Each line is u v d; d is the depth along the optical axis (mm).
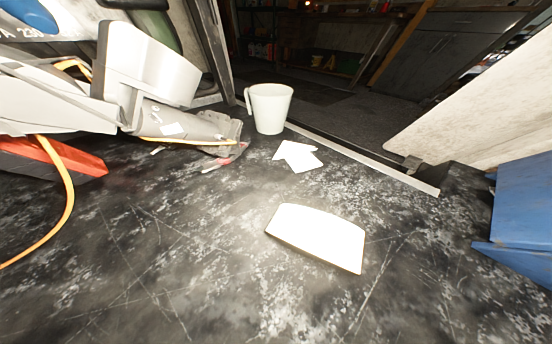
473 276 184
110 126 110
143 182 276
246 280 176
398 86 1810
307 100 1797
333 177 295
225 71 408
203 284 172
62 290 166
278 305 161
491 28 1165
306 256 195
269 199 256
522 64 276
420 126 450
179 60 115
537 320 157
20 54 85
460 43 1307
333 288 172
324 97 1882
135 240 204
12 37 229
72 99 85
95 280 173
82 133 371
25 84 74
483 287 176
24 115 81
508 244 171
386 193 271
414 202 258
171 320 151
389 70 1761
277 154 337
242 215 234
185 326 149
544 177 202
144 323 149
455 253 202
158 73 114
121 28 90
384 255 198
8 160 184
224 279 176
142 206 241
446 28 1301
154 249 197
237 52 3636
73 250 194
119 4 263
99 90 108
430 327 152
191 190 266
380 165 321
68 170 233
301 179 290
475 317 158
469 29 1231
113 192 259
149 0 279
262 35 2708
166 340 142
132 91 119
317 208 246
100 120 104
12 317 150
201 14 291
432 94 1903
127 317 152
